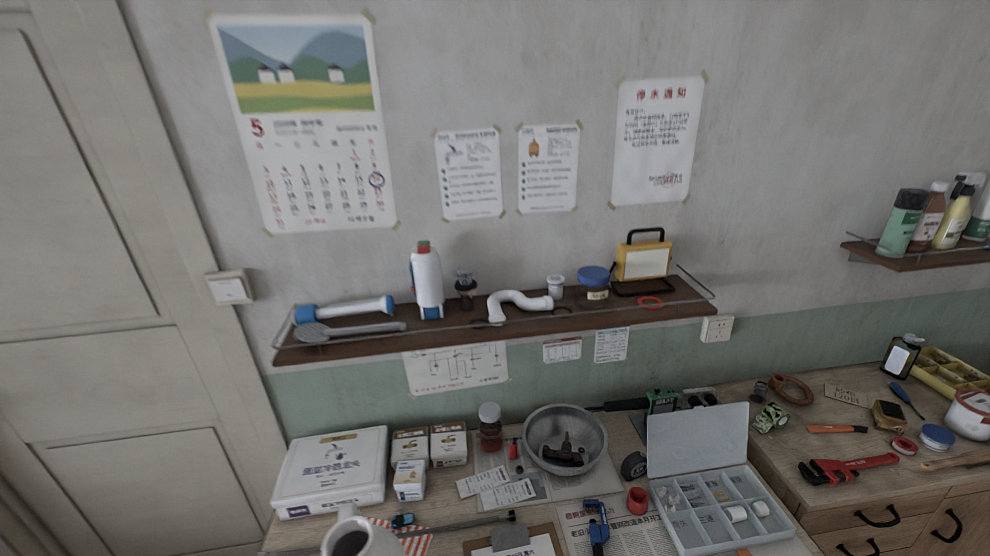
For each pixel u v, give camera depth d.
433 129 0.946
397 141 0.946
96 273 1.055
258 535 1.558
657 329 1.301
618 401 1.232
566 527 1.038
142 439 1.295
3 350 1.104
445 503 1.108
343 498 1.082
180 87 0.841
